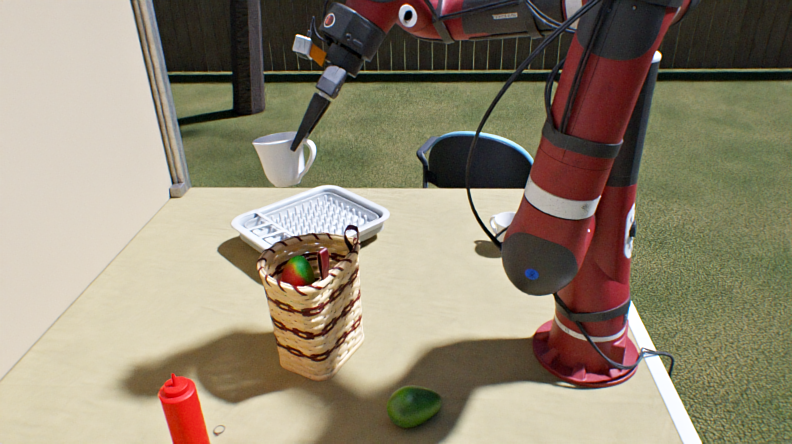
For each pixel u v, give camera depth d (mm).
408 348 1217
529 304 1341
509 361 1174
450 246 1582
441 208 1785
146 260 1559
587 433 1009
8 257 1185
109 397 1115
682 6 737
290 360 1152
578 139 761
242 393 1115
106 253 1538
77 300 1403
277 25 6081
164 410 901
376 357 1195
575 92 735
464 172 2224
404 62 6149
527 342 1224
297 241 1191
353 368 1168
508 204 1797
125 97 1625
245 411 1075
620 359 1112
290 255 1197
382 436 1015
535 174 828
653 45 705
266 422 1050
